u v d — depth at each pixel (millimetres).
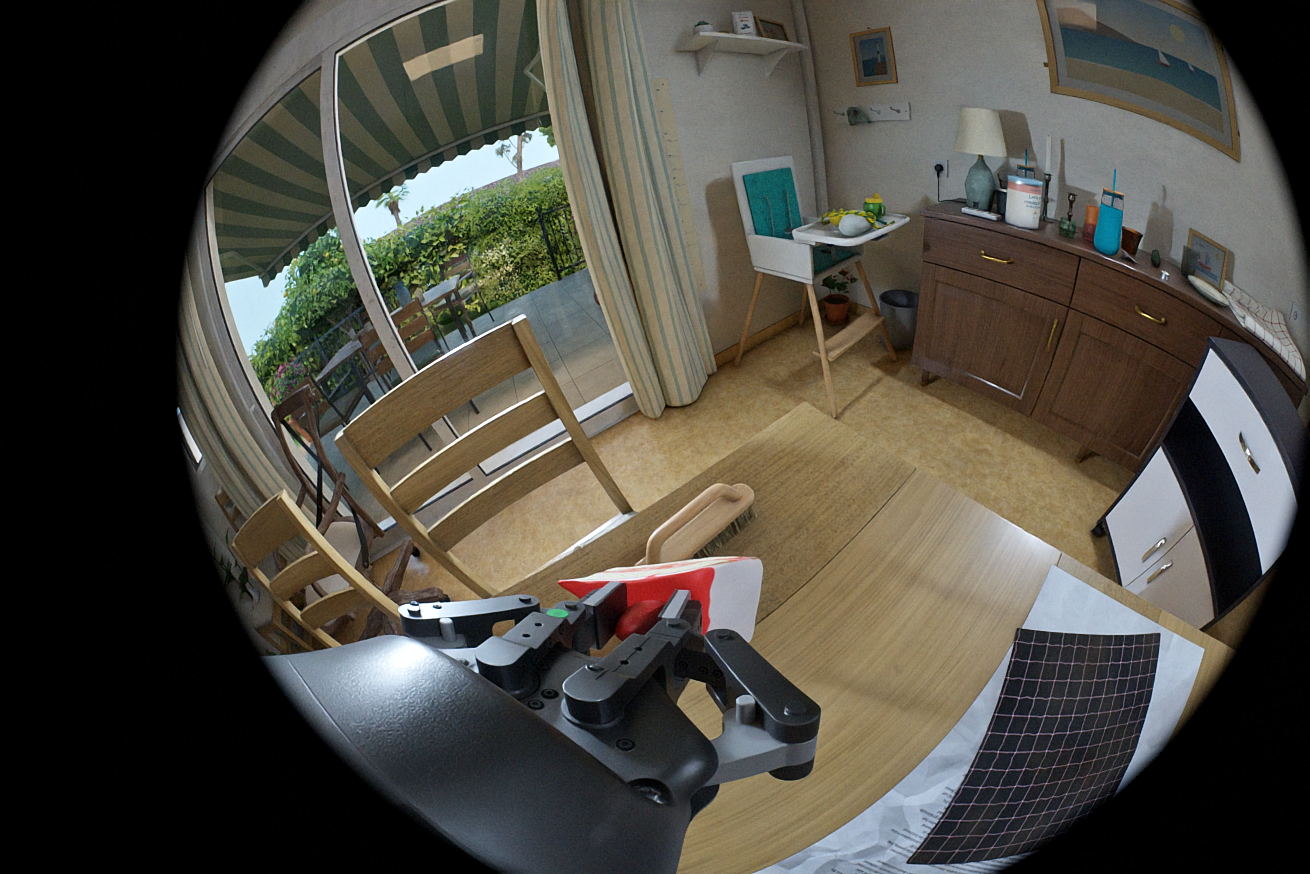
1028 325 957
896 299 1833
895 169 1508
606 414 1580
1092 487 844
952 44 909
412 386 378
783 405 1576
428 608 62
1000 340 1074
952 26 847
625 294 1269
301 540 443
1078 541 712
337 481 531
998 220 940
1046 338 913
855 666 191
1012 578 211
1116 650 97
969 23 782
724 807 97
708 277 1663
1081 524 755
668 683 75
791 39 1356
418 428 391
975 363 1203
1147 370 603
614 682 53
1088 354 791
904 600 229
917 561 256
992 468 1077
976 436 1221
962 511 285
